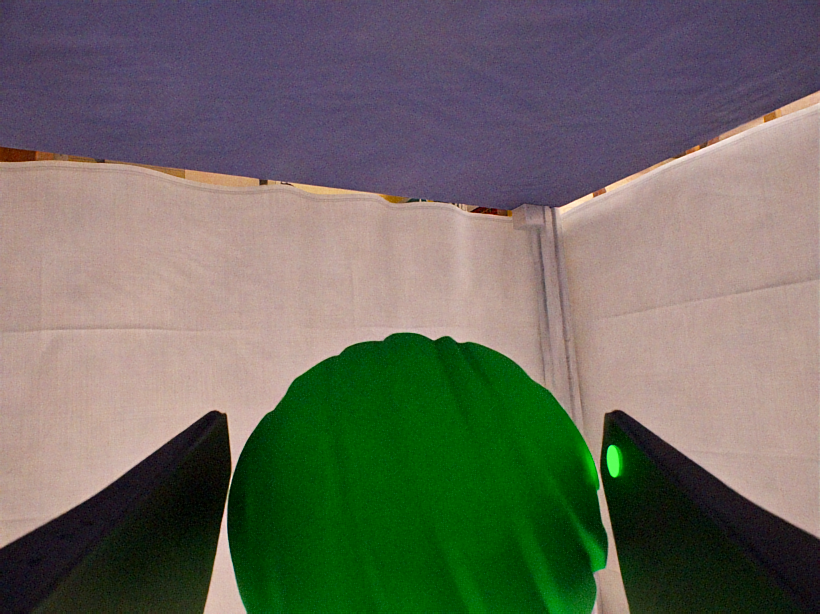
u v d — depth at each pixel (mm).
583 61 378
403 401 74
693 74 404
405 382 76
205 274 533
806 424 464
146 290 489
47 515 432
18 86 363
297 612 68
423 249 635
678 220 563
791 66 402
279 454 76
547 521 70
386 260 614
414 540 65
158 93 382
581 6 322
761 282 495
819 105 463
